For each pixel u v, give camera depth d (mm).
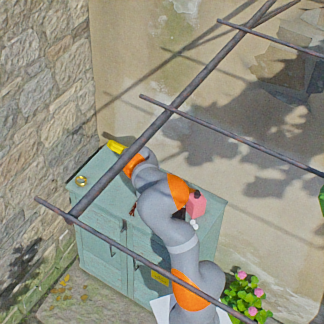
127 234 2887
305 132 2267
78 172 3162
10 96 2316
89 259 3415
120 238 2966
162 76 2558
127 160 1099
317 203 2496
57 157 2876
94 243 3222
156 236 2697
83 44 2632
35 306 3421
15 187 2640
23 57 2265
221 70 2320
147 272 3054
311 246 2717
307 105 2176
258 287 3246
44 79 2464
